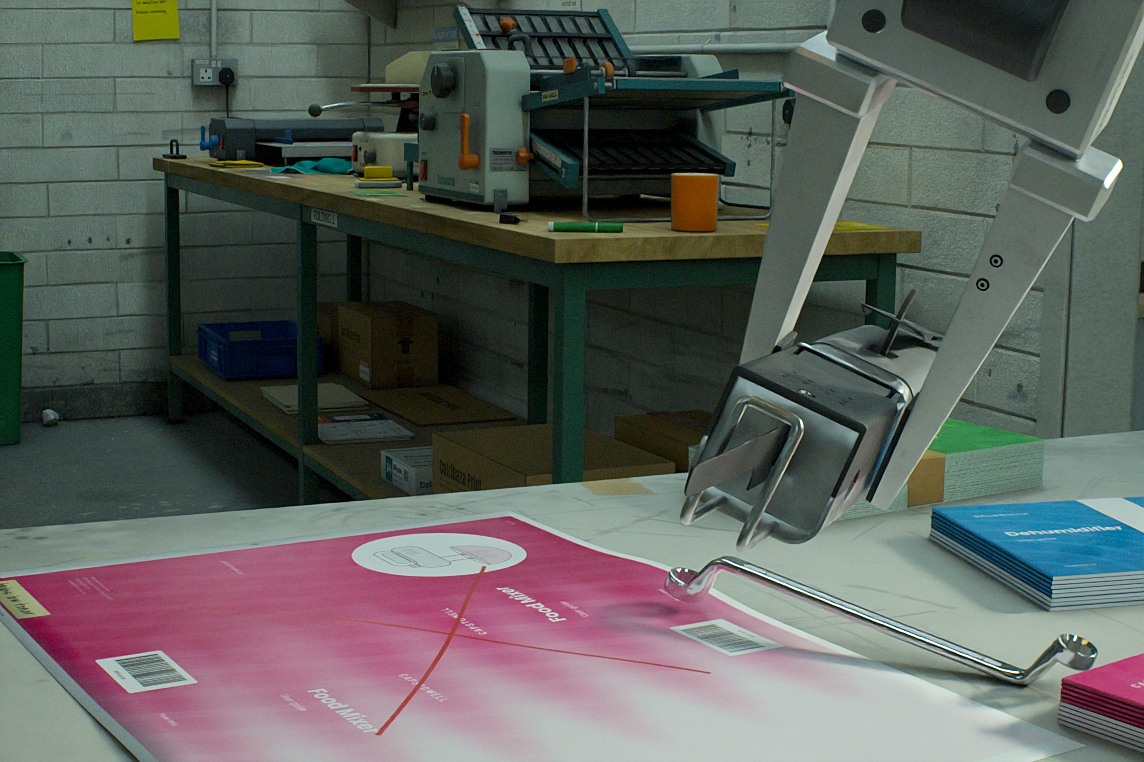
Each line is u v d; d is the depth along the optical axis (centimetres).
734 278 305.3
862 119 47.6
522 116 338.5
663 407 420.7
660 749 68.4
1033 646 81.3
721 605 87.1
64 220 566.1
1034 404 298.1
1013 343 302.4
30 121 557.0
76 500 467.3
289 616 84.1
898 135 329.4
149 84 571.0
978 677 77.0
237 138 517.5
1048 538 93.9
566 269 291.8
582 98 316.4
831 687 75.6
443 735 69.4
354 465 413.4
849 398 48.3
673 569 86.2
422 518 104.3
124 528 100.5
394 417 472.4
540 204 364.1
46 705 71.6
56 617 83.4
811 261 50.2
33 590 87.7
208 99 579.7
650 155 341.4
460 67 345.5
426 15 549.2
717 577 85.1
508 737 69.3
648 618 84.8
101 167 568.5
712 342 397.8
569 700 73.4
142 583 89.4
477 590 88.3
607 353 446.3
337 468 410.6
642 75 352.0
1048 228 46.3
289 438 445.9
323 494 480.0
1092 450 125.8
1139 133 288.9
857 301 345.0
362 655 78.7
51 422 564.5
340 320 538.5
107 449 532.3
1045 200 45.7
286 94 590.2
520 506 107.6
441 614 84.3
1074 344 289.4
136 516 451.8
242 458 523.3
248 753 66.9
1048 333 292.1
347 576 91.6
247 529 101.0
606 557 95.3
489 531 101.3
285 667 77.0
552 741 69.0
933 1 43.4
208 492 479.7
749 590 90.3
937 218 320.0
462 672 76.8
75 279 570.4
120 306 577.7
